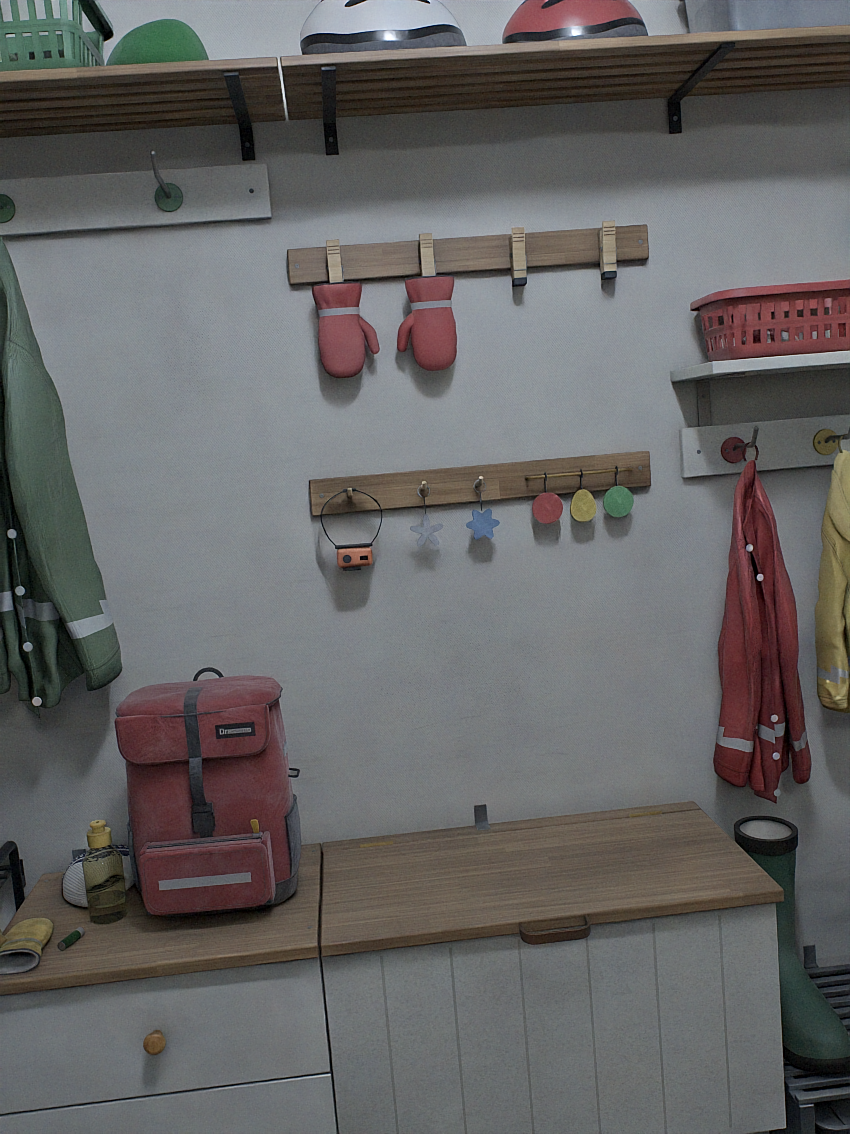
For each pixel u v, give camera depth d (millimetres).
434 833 1964
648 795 2024
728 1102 1663
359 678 1951
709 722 2018
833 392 1969
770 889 1618
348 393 1893
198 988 1570
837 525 1860
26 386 1661
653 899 1617
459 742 1981
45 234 1819
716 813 2040
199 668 1924
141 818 1666
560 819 1981
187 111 1735
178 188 1808
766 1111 1671
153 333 1852
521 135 1869
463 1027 1612
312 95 1706
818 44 1674
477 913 1620
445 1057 1615
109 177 1800
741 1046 1655
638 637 1988
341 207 1856
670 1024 1641
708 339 1864
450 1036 1612
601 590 1972
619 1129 1653
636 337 1926
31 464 1654
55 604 1706
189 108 1716
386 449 1909
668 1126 1660
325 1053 1598
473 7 1839
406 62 1590
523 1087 1631
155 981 1563
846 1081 1728
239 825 1661
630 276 1913
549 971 1614
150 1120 1586
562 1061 1632
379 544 1927
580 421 1934
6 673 1743
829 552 1885
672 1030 1642
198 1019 1575
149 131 1815
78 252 1827
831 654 1888
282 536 1910
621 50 1616
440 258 1864
